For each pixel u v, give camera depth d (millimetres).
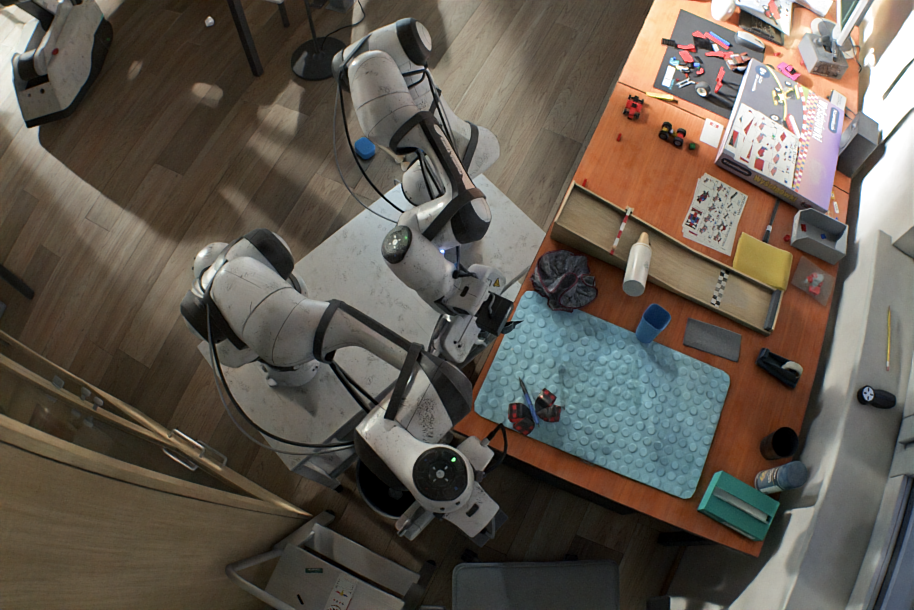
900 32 1696
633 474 1493
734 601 1488
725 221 1745
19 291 2260
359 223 1800
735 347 1614
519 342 1598
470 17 2944
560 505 2178
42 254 2437
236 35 2884
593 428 1530
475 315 1232
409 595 1761
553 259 1666
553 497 2188
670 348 1606
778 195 1772
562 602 1633
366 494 1951
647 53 1958
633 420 1539
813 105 1843
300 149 2642
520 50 2873
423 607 1428
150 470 950
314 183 2584
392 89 1144
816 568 1161
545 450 1511
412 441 810
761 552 1491
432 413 844
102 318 2347
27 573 590
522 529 2146
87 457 696
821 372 1636
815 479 1390
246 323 876
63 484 650
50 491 622
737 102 1842
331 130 2679
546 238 1704
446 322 1229
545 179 2625
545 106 2759
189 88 2761
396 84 1151
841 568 1159
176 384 2270
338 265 1753
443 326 1223
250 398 1615
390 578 1868
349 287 1732
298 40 2868
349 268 1751
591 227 1657
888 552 1074
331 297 1720
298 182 2585
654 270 1666
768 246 1716
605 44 2914
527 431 1505
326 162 2622
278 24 2909
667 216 1743
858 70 2024
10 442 525
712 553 1827
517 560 2107
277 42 2863
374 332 893
